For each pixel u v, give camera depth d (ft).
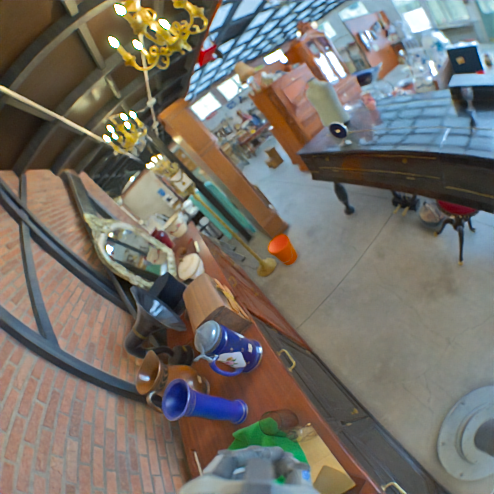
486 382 1.396
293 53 8.639
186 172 8.199
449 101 2.434
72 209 4.482
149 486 1.003
